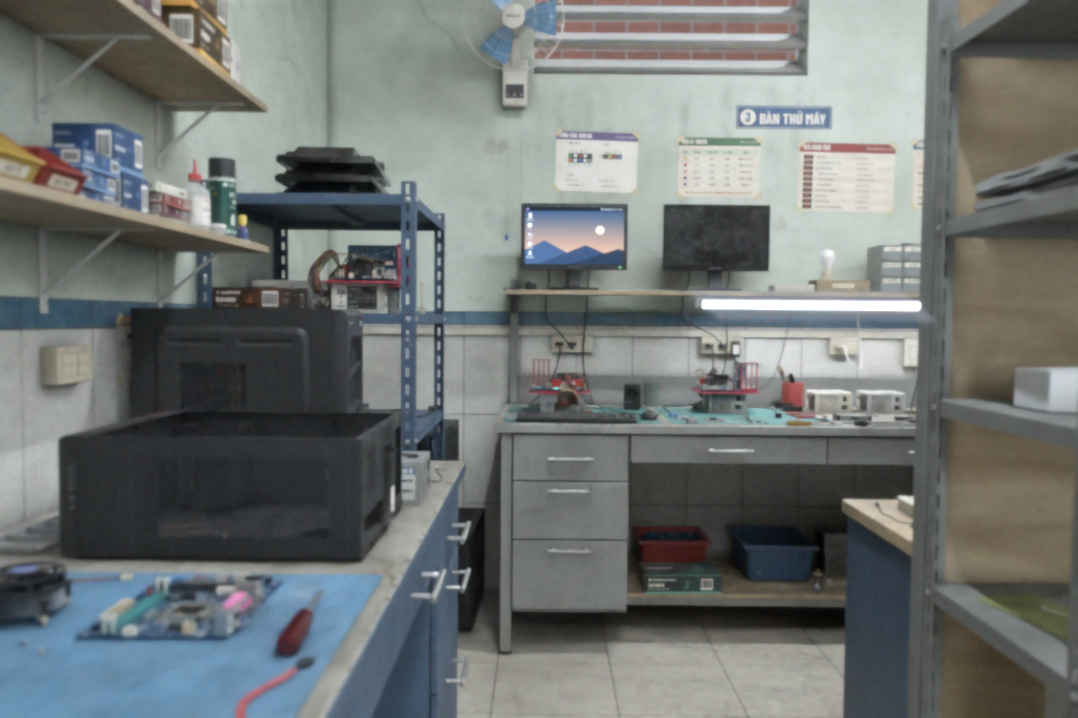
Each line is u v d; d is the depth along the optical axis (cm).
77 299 176.1
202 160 239.2
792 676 297.1
